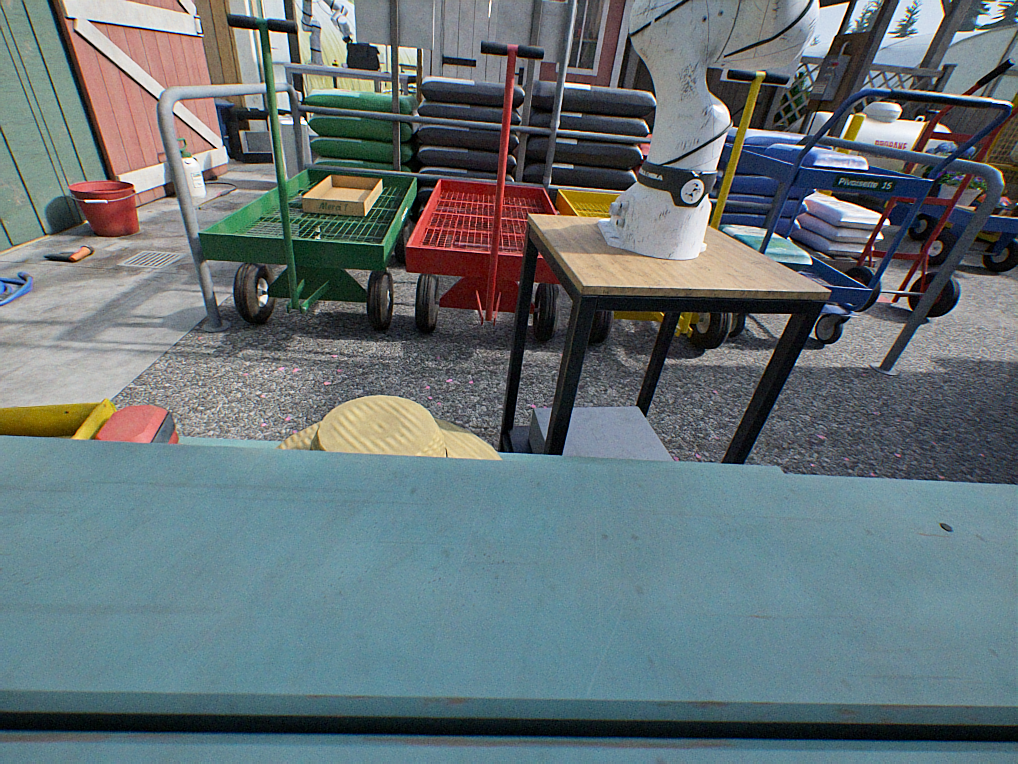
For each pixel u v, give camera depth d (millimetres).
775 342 2159
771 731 196
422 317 1820
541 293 1847
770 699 194
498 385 1661
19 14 2255
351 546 238
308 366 1660
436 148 2677
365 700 182
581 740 179
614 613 220
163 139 1469
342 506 259
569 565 240
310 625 203
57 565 216
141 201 3085
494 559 239
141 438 544
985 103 1472
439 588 223
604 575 237
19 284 2004
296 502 259
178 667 185
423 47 2389
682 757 174
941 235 3448
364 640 200
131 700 176
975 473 1470
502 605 218
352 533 245
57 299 1920
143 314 1876
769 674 202
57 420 589
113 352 1630
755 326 2294
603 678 195
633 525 265
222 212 3146
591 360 1870
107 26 2715
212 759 162
